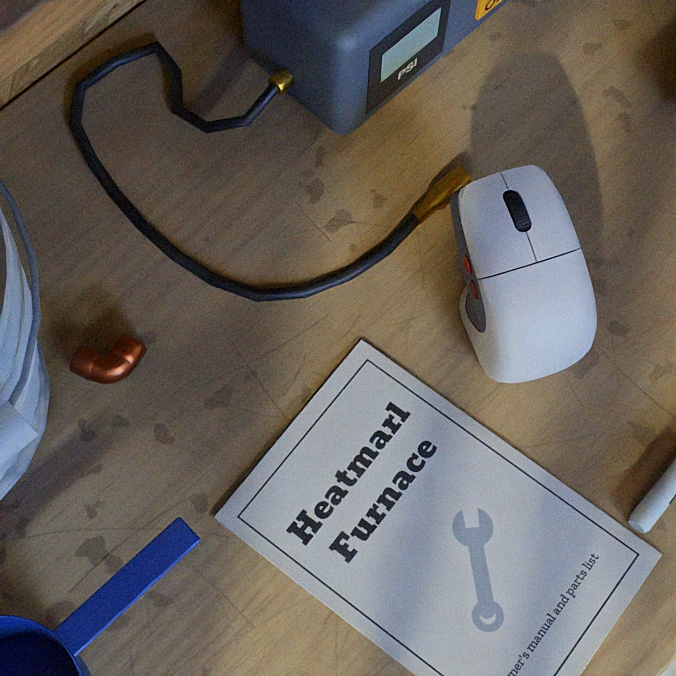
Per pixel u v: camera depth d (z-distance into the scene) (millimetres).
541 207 630
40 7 328
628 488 666
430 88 759
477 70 764
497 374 666
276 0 663
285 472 665
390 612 637
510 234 625
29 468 668
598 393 686
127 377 688
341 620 639
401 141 745
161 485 665
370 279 711
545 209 630
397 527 654
